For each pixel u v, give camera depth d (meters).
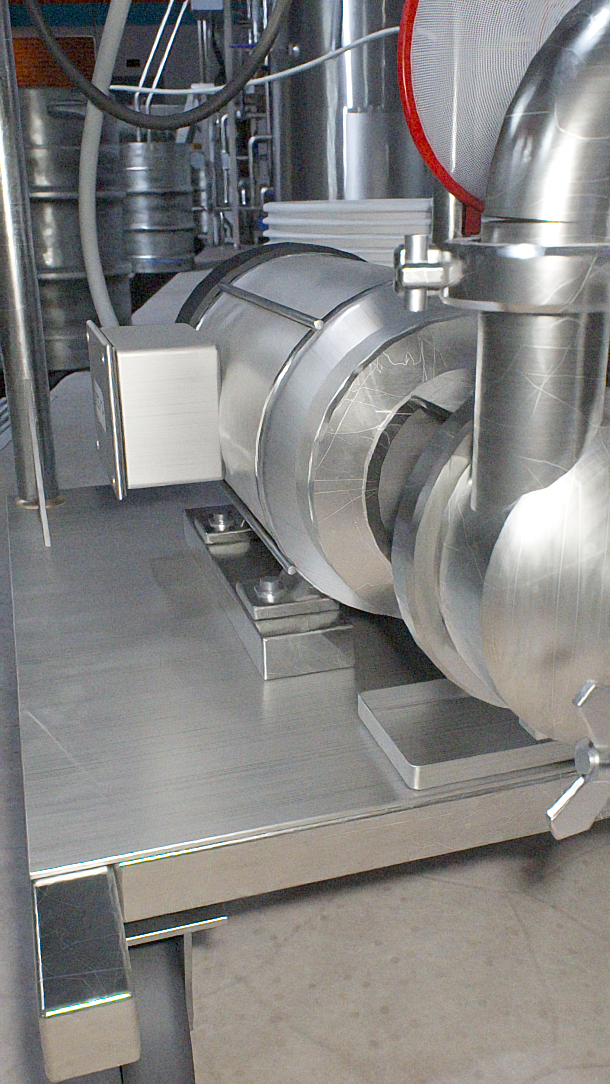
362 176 5.614
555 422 0.283
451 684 0.470
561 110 0.258
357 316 0.432
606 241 0.270
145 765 0.423
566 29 0.262
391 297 0.435
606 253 0.256
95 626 0.558
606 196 0.265
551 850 0.620
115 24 0.637
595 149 0.259
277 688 0.486
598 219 0.266
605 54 0.255
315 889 0.589
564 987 0.514
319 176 5.734
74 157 2.142
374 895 0.583
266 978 0.523
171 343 0.520
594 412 0.288
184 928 0.385
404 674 0.498
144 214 4.754
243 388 0.487
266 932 0.556
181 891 0.379
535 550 0.289
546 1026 0.491
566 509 0.287
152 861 0.371
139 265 4.846
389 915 0.567
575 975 0.522
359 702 0.453
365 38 1.760
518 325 0.276
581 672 0.306
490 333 0.285
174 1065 0.395
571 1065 0.469
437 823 0.406
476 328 0.412
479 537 0.303
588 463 0.288
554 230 0.265
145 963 0.407
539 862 0.609
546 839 0.630
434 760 0.421
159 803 0.397
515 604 0.294
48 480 0.767
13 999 0.512
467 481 0.331
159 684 0.492
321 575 0.466
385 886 0.591
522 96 0.267
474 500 0.307
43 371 0.744
